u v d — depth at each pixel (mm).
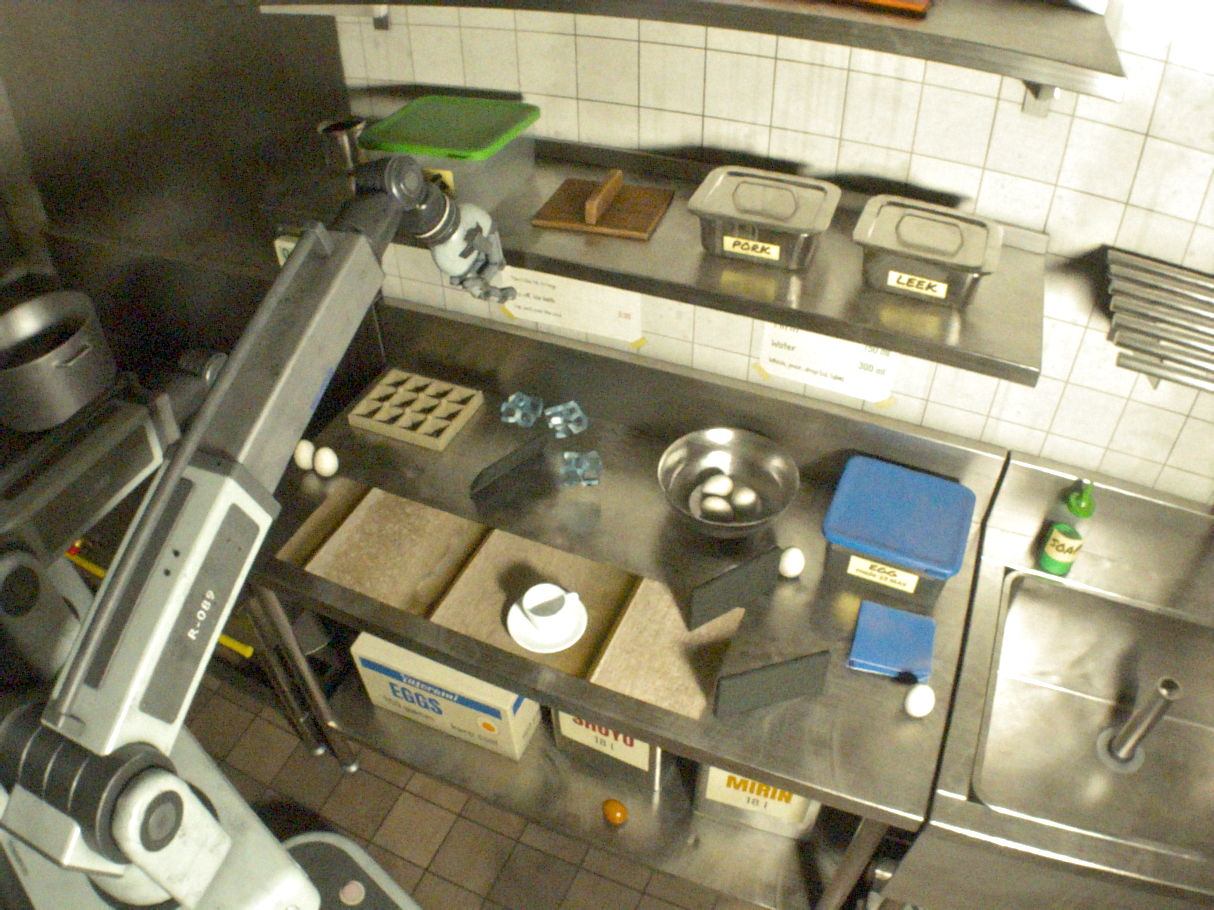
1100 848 972
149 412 977
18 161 1947
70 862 548
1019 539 1387
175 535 676
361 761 1947
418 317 1654
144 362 2115
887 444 1397
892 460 1413
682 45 1144
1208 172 943
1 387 1742
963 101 1036
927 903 1183
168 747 661
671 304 1436
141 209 1845
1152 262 1025
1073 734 1380
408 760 1710
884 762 1095
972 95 1026
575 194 1210
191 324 1986
